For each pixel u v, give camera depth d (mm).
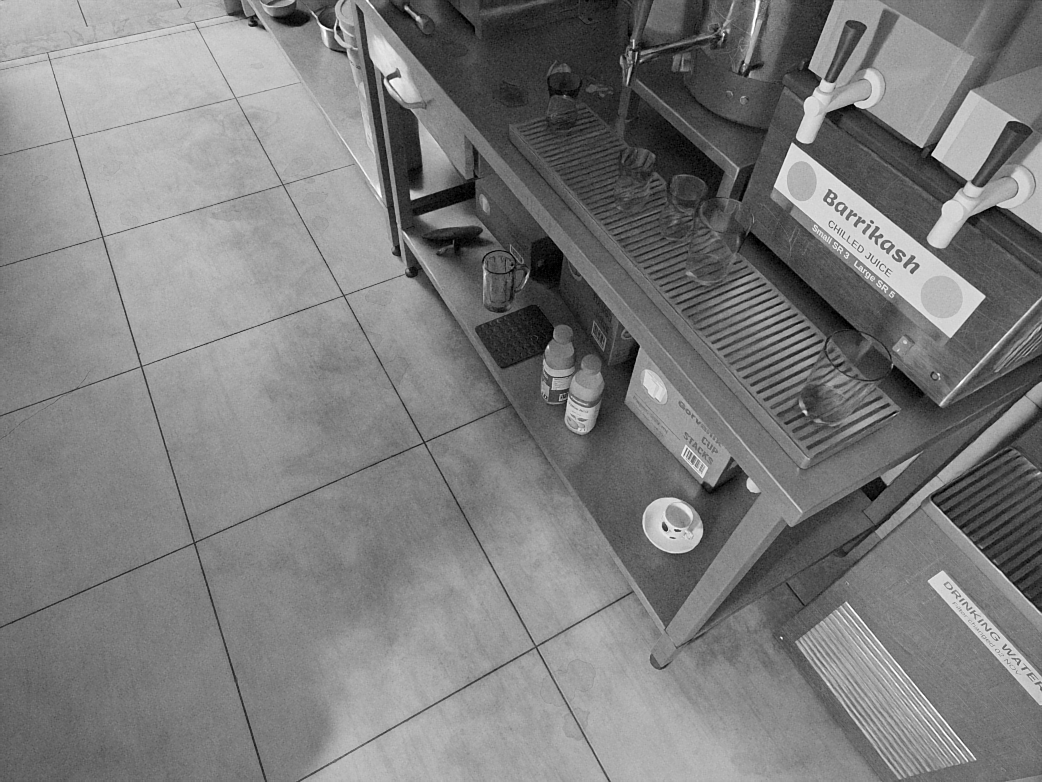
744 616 1580
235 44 2940
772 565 1443
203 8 3105
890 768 1311
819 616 1334
